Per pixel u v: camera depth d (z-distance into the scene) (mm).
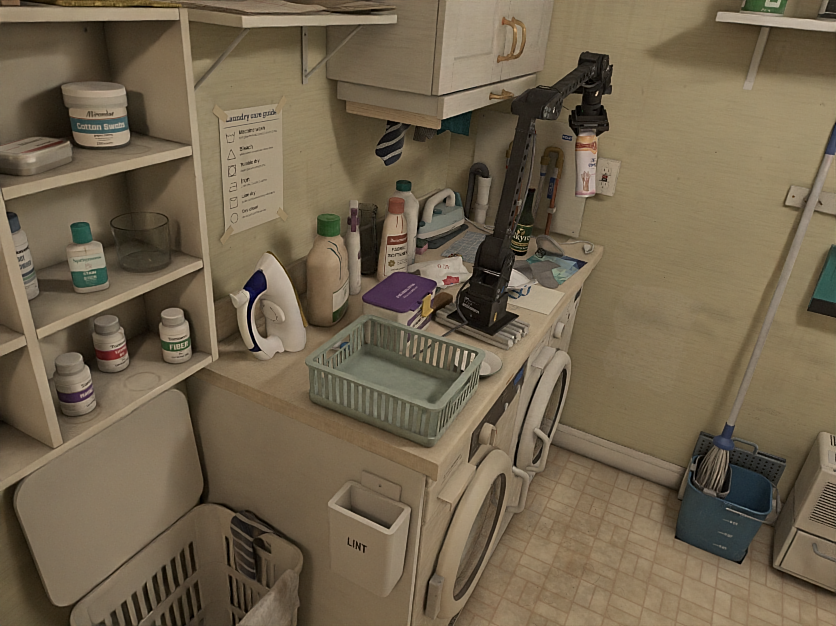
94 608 1288
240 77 1327
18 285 835
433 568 1489
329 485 1341
